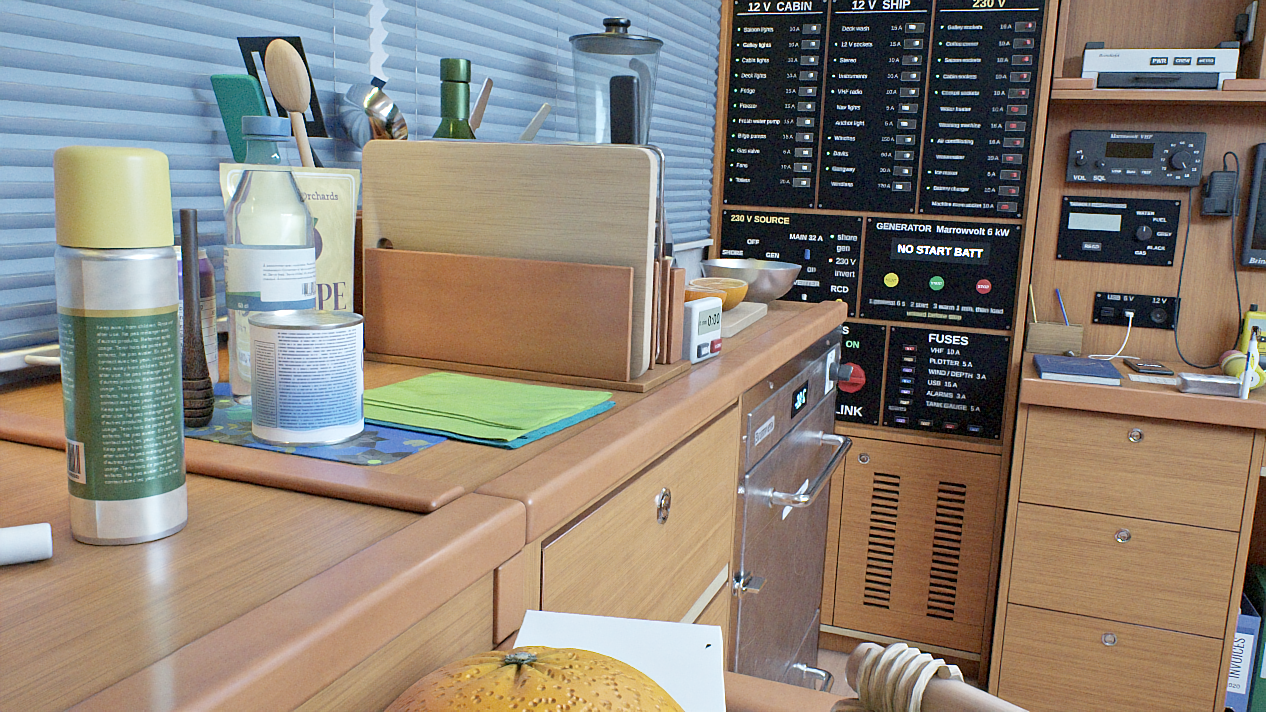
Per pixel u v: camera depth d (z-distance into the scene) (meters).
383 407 0.768
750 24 2.452
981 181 2.321
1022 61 2.251
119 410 0.487
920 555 2.485
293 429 0.674
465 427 0.725
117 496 0.494
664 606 0.852
